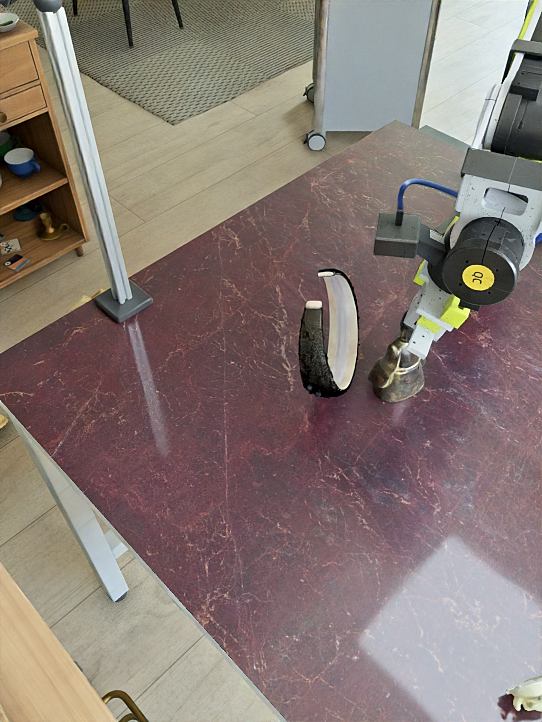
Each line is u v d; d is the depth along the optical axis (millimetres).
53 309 2035
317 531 708
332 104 2448
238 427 796
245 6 3490
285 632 640
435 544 698
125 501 732
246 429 794
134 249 2218
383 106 2450
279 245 1016
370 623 645
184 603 658
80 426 798
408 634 638
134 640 1394
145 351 876
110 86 2934
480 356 868
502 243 535
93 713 603
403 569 680
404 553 691
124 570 1493
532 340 886
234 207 2367
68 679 621
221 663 1363
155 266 986
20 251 2095
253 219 1058
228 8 3474
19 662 631
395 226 648
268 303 934
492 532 707
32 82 1714
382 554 691
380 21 2216
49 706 606
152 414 809
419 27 2228
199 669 1356
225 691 1329
